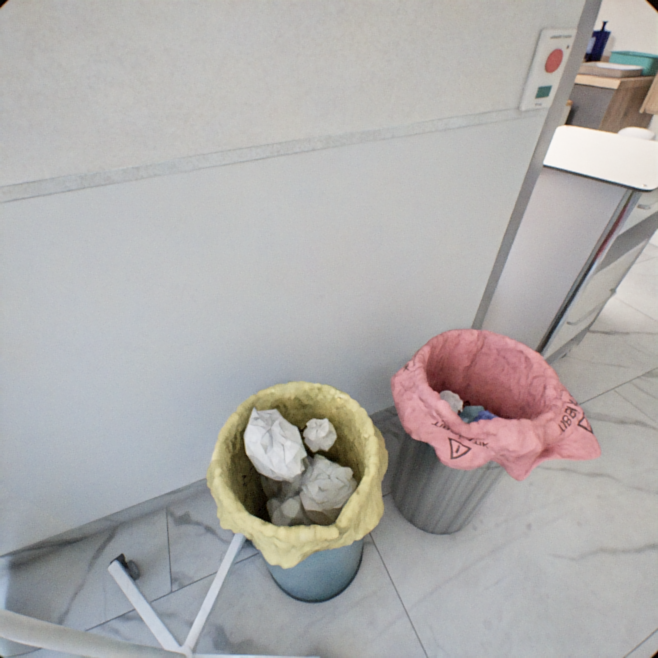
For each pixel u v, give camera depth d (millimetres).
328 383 1050
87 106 446
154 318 680
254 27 461
